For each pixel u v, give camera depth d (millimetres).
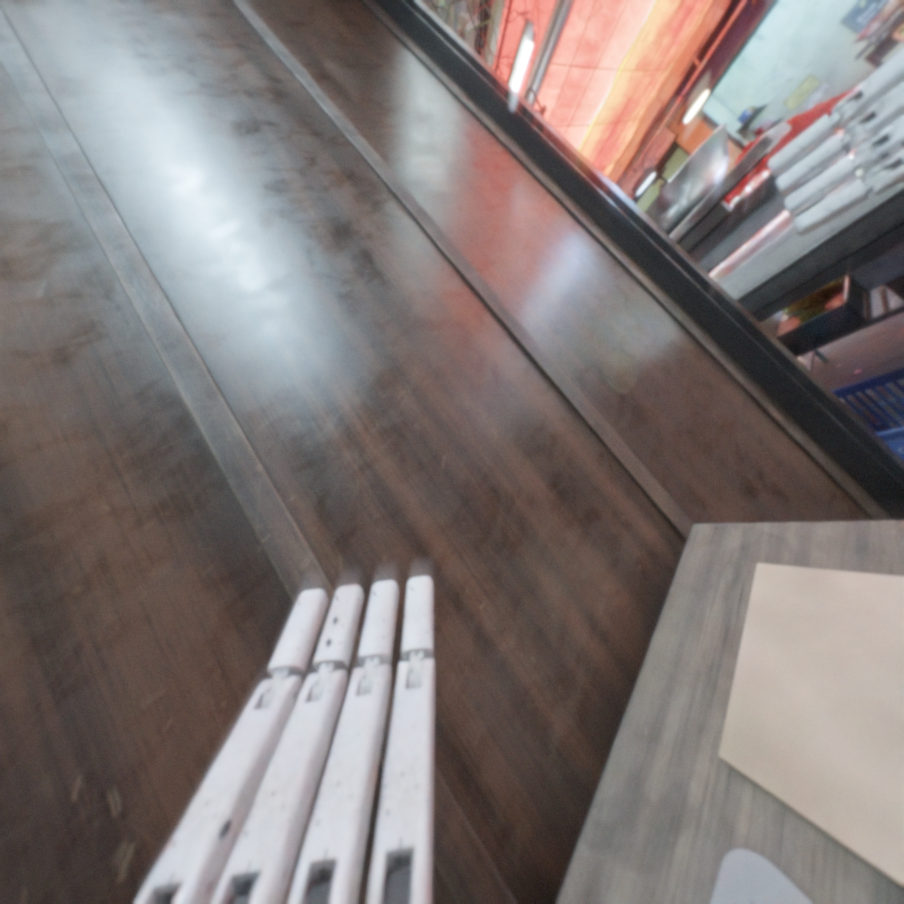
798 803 129
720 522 347
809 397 457
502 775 198
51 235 257
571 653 241
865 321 955
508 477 290
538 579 258
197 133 359
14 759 146
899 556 167
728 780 151
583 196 567
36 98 304
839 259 530
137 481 205
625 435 360
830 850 117
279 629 195
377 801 176
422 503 256
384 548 233
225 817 65
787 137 2033
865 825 114
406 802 64
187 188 320
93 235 268
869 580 167
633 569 289
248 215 330
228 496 217
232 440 227
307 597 118
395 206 412
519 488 289
